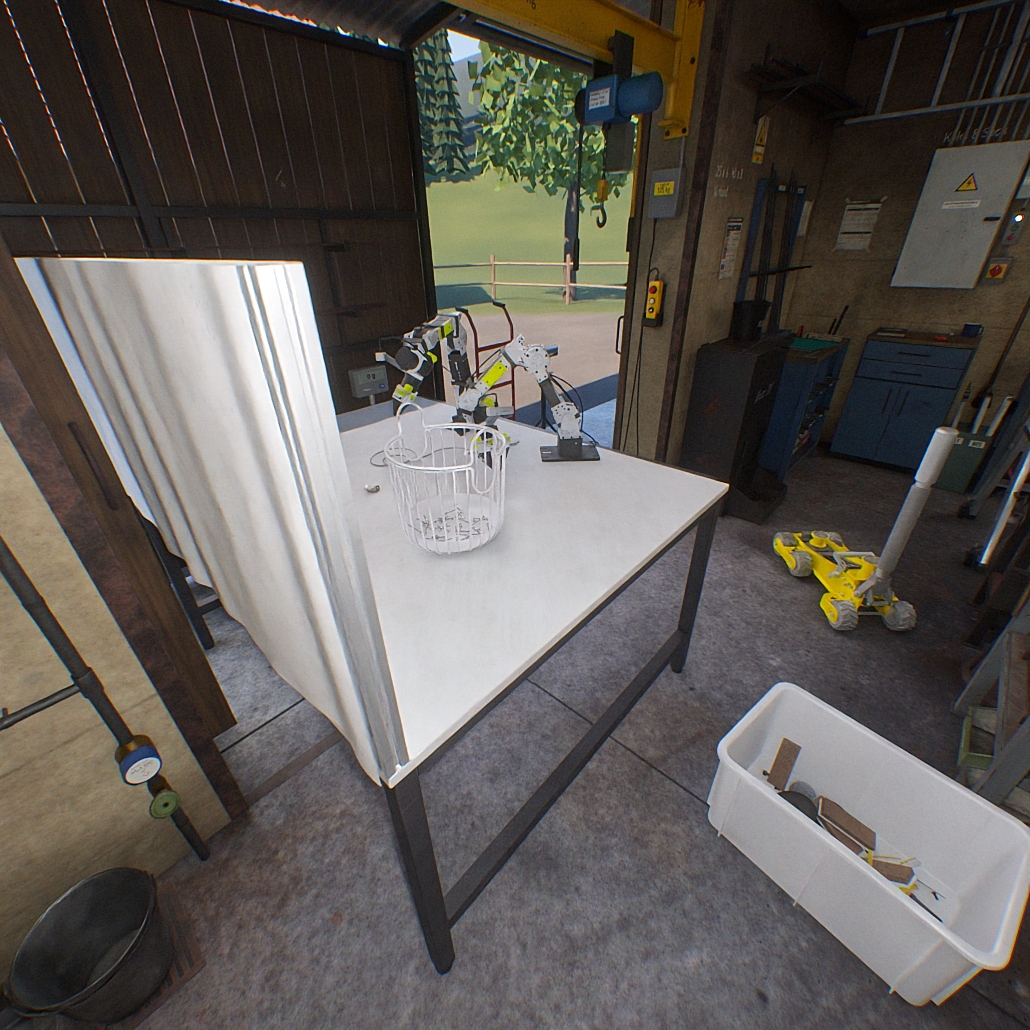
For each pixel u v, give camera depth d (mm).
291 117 2227
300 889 1315
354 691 605
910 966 1054
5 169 1671
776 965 1155
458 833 1430
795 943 1190
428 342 1609
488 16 1422
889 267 3325
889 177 3158
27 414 855
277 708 1831
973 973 993
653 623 2182
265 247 2119
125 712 1145
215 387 523
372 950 1198
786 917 1236
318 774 1599
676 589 2387
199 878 1344
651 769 1586
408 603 1065
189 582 2533
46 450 889
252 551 691
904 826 1321
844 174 3300
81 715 1079
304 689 829
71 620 1006
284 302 406
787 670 1930
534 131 12584
